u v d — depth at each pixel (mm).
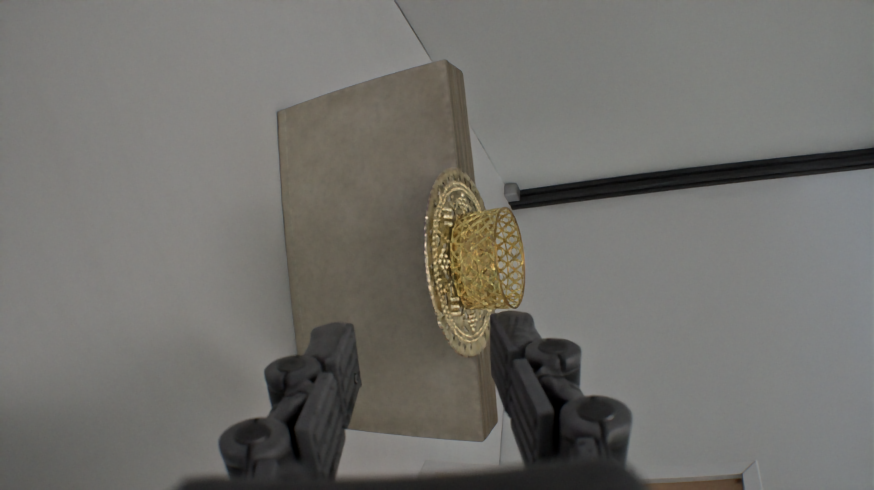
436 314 180
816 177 522
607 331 566
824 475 390
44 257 137
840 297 455
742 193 561
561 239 643
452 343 190
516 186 661
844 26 348
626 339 552
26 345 128
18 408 122
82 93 153
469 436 216
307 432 95
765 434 437
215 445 199
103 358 156
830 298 460
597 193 632
